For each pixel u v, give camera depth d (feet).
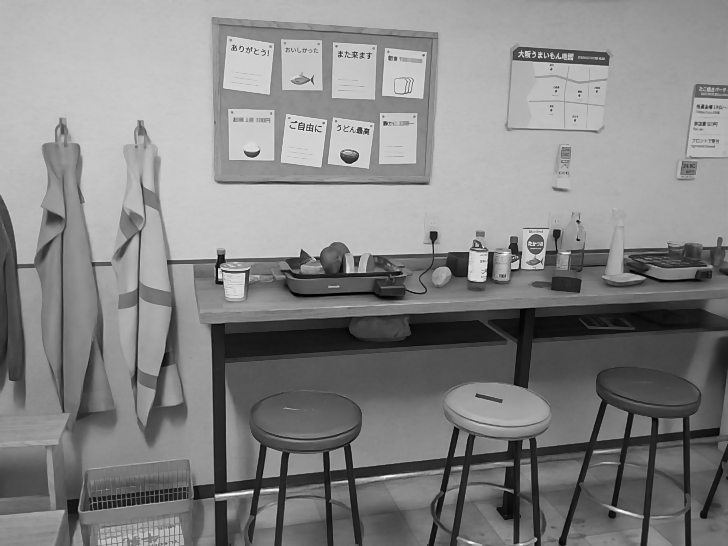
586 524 8.507
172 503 7.428
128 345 7.675
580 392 9.986
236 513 8.485
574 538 8.217
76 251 7.253
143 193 7.387
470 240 8.936
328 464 7.177
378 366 9.008
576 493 7.902
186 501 7.469
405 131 8.290
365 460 9.288
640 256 9.078
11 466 8.029
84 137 7.410
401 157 8.349
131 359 7.743
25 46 7.058
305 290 7.222
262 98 7.760
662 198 9.579
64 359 7.537
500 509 8.694
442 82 8.336
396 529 8.273
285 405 6.620
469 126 8.563
